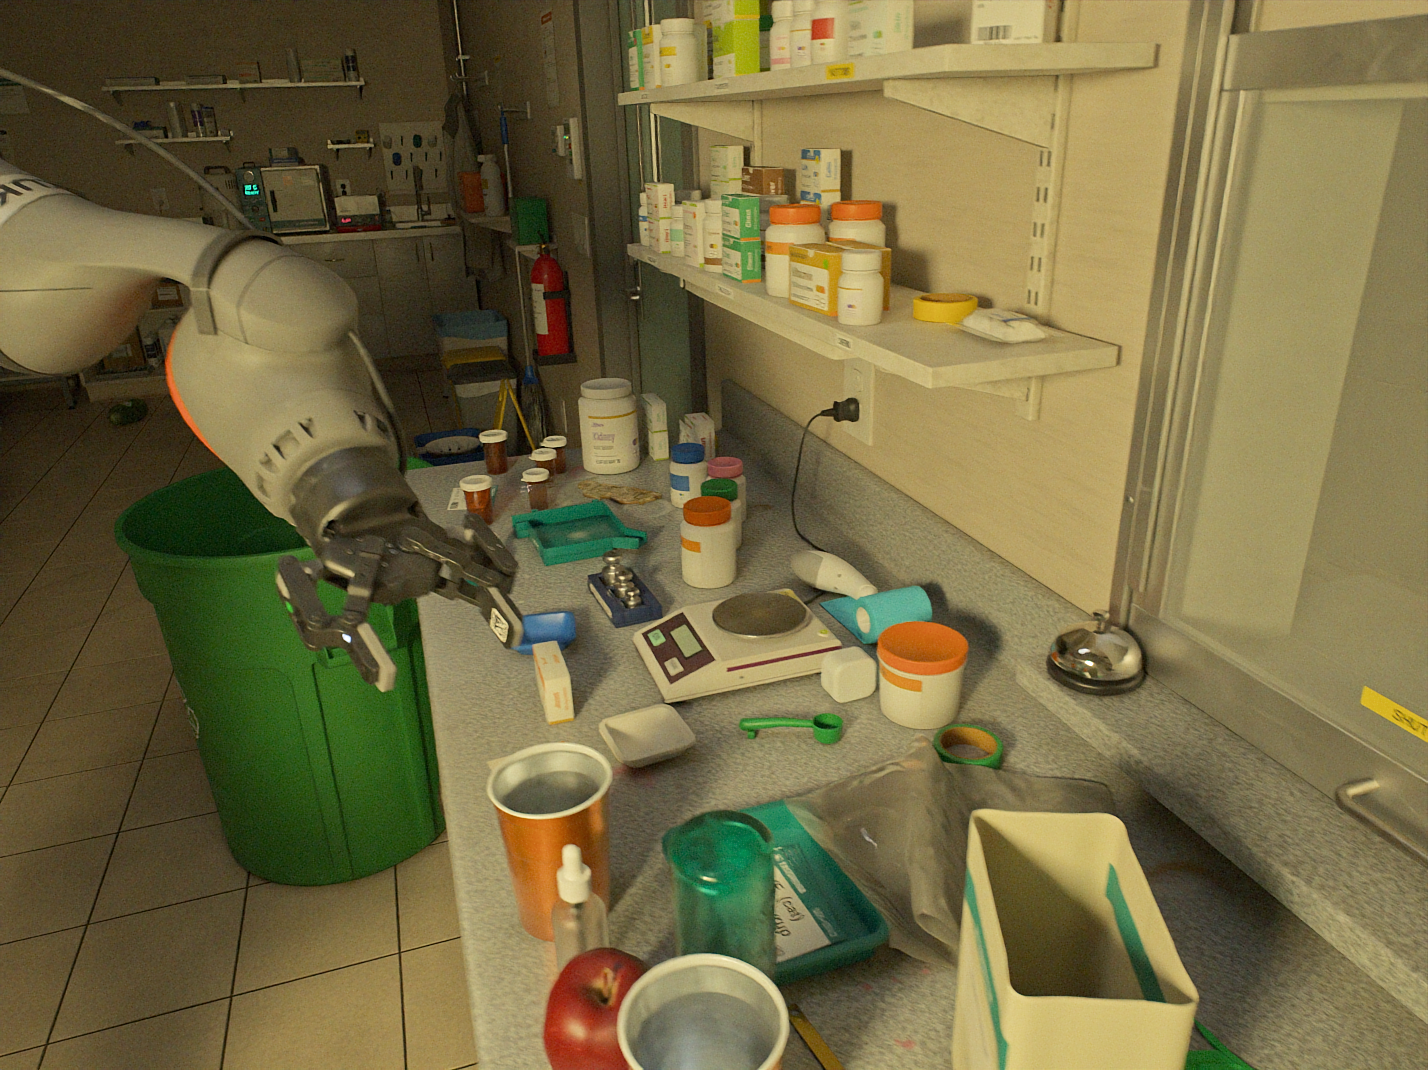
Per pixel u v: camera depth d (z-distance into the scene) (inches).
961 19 40.89
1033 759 36.64
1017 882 23.19
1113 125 33.60
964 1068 23.37
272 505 26.14
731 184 62.48
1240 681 30.57
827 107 53.59
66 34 228.62
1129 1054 18.09
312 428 25.70
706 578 50.55
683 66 56.39
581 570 53.49
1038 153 36.74
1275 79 26.30
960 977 23.85
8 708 109.78
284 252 27.42
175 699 110.39
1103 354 34.09
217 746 77.62
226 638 71.57
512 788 29.57
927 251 46.10
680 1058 22.87
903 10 34.02
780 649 41.34
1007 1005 18.18
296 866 80.97
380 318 248.98
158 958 75.54
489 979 27.99
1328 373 32.82
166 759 99.76
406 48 251.20
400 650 77.69
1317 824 27.15
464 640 46.60
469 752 38.21
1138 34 31.94
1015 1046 18.27
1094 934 23.55
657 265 61.42
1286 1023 25.81
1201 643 31.99
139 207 245.09
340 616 23.14
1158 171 32.01
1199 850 31.89
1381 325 88.37
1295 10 26.59
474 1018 27.02
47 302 26.57
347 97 250.89
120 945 76.89
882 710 39.76
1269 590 35.63
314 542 24.89
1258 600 35.63
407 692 79.28
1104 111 33.90
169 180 245.08
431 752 84.12
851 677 40.10
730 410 74.27
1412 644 35.89
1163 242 30.49
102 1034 69.28
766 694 41.37
